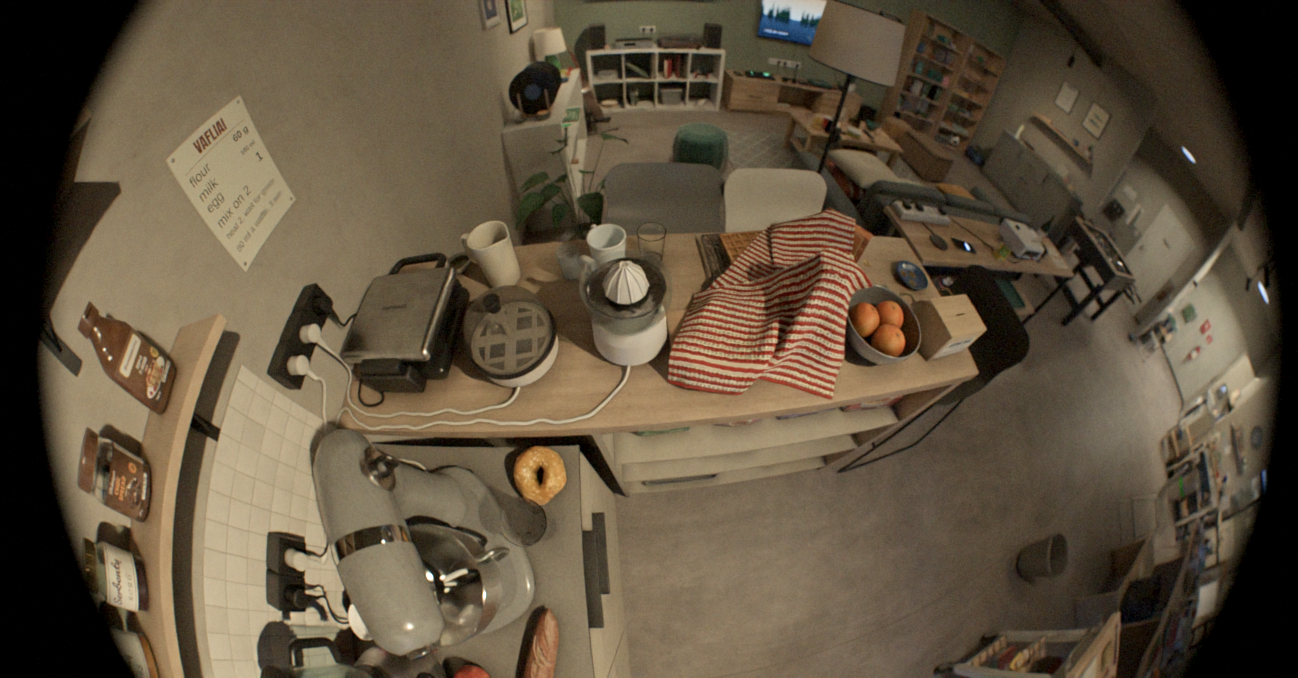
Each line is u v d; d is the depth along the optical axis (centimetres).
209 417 23.6
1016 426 157.6
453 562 50.4
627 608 119.5
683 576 127.7
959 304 66.3
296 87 34.8
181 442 11.9
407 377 56.8
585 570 57.6
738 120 352.3
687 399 65.2
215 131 18.4
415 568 30.9
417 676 33.2
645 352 65.0
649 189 124.6
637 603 120.9
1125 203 212.5
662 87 347.3
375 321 59.0
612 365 68.7
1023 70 232.3
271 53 23.7
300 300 47.8
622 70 342.2
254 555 25.0
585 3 264.5
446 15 86.5
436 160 105.7
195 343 17.3
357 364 66.6
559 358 69.3
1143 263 197.3
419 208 98.0
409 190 90.7
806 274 64.0
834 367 65.9
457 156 122.4
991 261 124.6
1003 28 208.7
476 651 44.8
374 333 57.4
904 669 92.1
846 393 65.9
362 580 24.6
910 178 313.3
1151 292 185.9
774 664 103.8
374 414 59.7
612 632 76.3
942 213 132.4
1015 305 173.7
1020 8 164.6
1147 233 174.5
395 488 41.8
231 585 17.0
